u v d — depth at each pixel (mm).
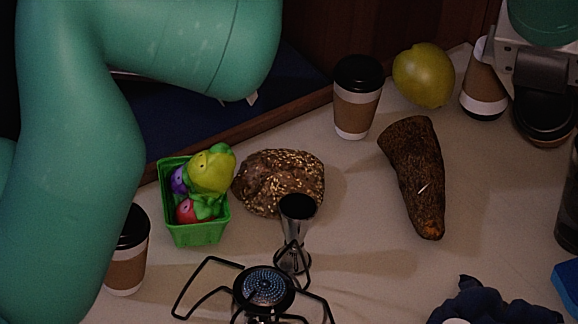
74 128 704
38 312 769
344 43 1913
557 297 1305
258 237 1342
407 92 1491
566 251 1357
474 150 1474
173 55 739
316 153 1451
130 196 753
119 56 741
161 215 1358
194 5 732
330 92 1510
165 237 1333
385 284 1302
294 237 1268
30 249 746
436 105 1499
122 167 729
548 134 1120
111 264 1213
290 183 1361
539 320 1227
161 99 1894
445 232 1367
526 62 988
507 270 1329
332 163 1440
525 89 1133
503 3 996
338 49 1936
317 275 1306
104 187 727
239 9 740
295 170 1370
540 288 1313
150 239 1329
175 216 1312
